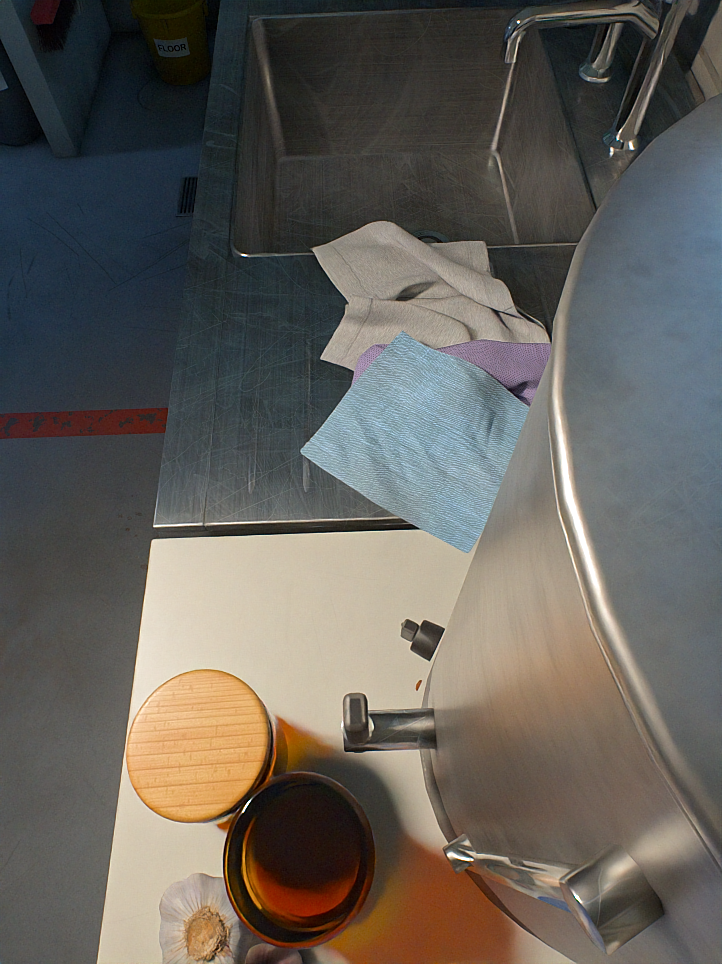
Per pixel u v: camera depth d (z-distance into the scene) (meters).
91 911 1.188
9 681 1.388
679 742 0.088
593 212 0.743
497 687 0.185
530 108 0.964
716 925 0.102
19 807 1.272
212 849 0.446
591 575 0.101
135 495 1.597
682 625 0.094
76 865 1.224
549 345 0.635
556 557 0.122
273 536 0.557
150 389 1.751
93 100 2.382
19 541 1.544
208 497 0.576
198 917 0.366
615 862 0.123
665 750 0.089
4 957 1.158
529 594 0.143
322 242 1.041
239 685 0.392
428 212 1.070
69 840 1.244
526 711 0.159
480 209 1.071
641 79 0.721
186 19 2.222
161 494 0.579
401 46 0.992
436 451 0.587
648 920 0.119
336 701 0.491
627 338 0.119
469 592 0.243
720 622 0.093
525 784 0.177
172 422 0.615
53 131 2.144
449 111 1.080
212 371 0.643
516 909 0.313
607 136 0.793
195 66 2.372
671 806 0.098
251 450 0.597
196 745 0.377
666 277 0.125
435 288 0.683
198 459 0.595
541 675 0.141
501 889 0.308
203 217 0.750
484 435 0.592
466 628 0.238
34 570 1.508
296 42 0.983
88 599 1.472
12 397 1.747
